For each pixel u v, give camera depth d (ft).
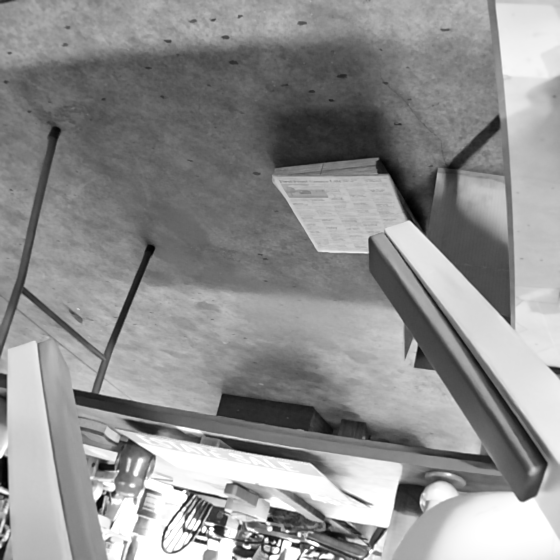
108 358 7.023
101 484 5.886
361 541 15.417
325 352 9.468
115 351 11.897
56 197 7.412
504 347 0.201
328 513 5.918
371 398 10.731
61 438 0.199
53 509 0.178
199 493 14.426
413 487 4.121
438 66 4.448
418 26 4.185
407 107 4.888
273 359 10.217
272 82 5.011
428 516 0.817
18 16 4.913
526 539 0.724
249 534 22.388
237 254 7.562
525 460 0.176
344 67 4.692
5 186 7.472
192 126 5.720
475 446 11.803
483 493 0.828
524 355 0.198
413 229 0.247
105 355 7.023
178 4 4.504
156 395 13.857
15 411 0.206
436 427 11.306
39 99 5.848
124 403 4.666
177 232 7.451
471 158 5.194
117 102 5.652
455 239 5.084
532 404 0.184
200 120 5.623
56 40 5.091
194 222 7.166
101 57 5.173
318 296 7.986
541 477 0.177
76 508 0.181
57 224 8.007
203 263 7.963
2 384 4.713
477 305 0.215
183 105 5.496
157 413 4.257
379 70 4.631
